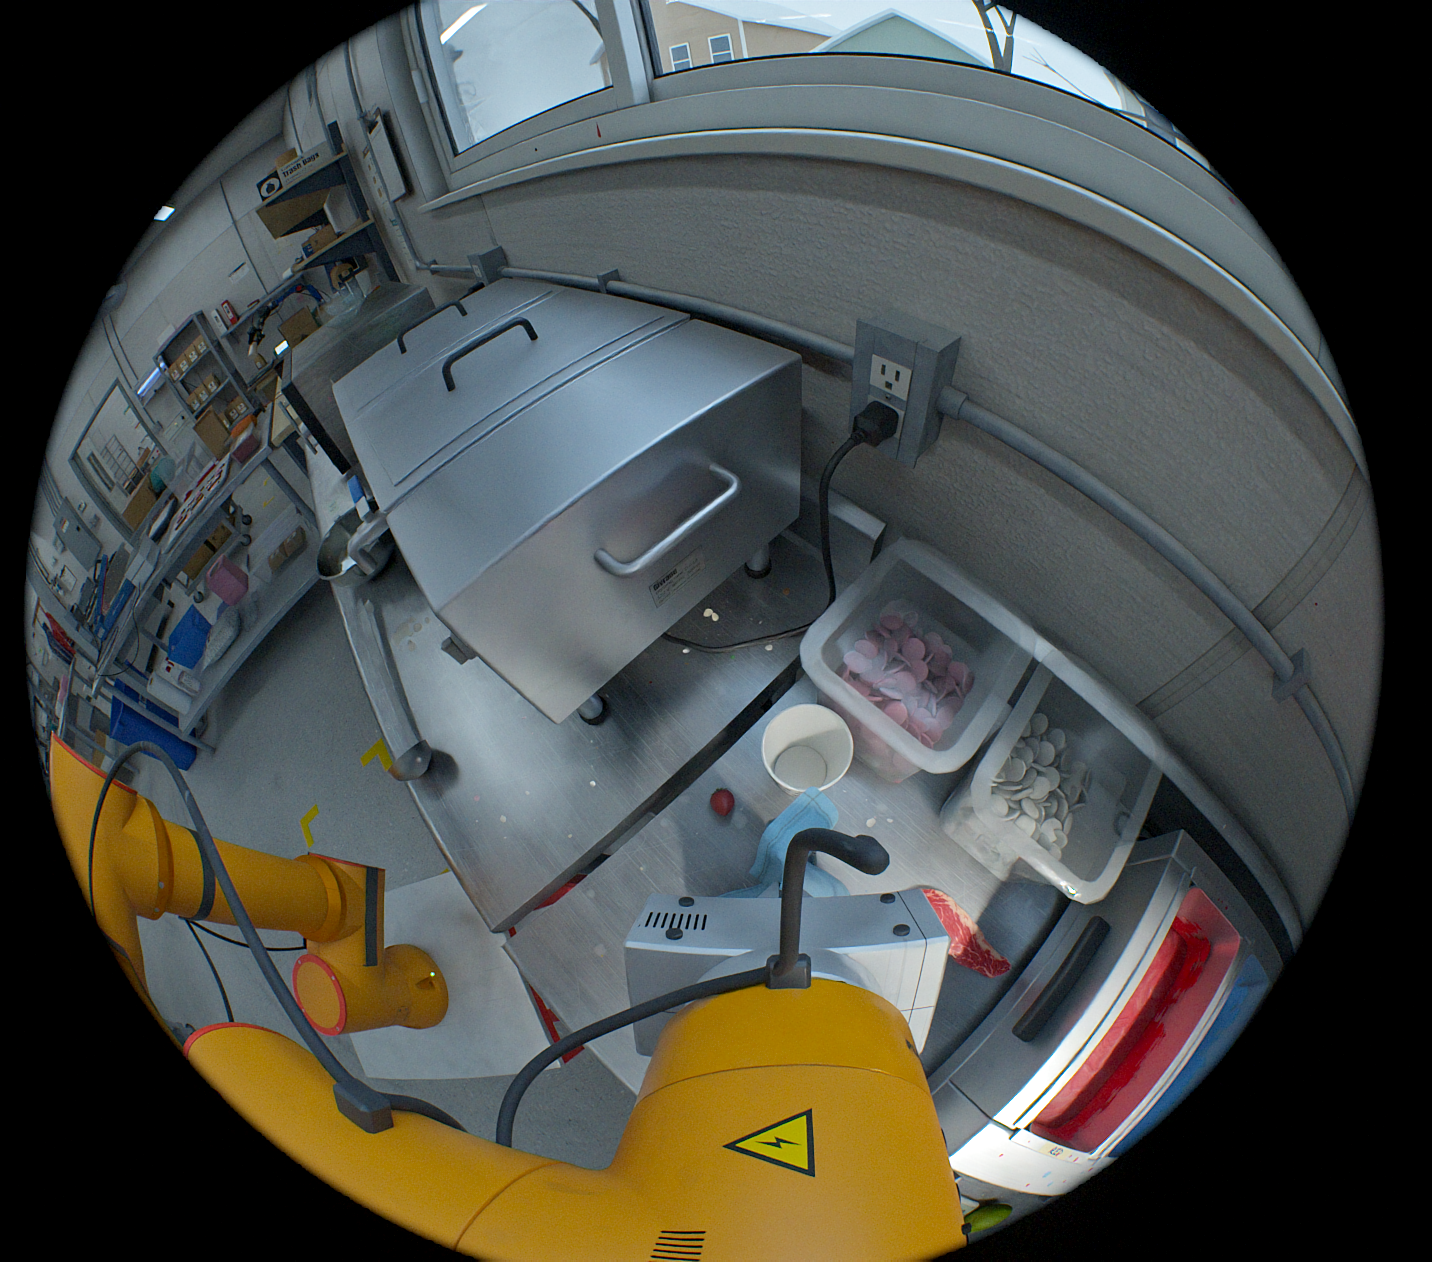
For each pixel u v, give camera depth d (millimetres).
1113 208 115
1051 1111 168
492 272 702
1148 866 244
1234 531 183
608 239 487
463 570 265
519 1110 814
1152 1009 191
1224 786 266
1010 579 415
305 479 2705
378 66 306
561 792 479
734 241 373
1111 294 172
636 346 382
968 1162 131
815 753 462
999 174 153
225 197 1230
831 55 200
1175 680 290
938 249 247
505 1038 464
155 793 1449
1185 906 212
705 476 359
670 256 446
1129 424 222
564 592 326
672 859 432
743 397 330
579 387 354
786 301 392
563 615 340
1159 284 138
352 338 699
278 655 1828
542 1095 851
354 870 443
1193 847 216
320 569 631
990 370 291
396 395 415
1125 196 132
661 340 381
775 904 160
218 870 70
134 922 91
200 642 1547
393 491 319
